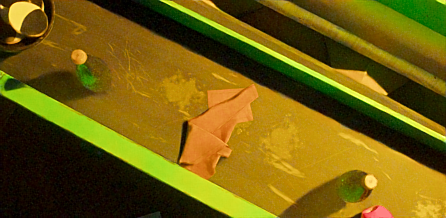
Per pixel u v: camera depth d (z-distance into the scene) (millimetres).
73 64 1221
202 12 1325
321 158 1174
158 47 1229
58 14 1247
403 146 1180
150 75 1215
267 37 1351
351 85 1322
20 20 1171
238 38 1151
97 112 1196
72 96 1204
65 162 2024
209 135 1167
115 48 1229
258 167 1170
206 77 1214
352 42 1371
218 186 1167
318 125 1190
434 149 1184
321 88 1184
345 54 1494
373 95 1324
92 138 1112
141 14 1247
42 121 2057
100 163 2025
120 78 1213
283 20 1573
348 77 1350
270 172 1168
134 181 2012
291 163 1172
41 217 1979
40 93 1132
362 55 1473
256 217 1081
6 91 1131
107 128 1119
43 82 1211
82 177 2013
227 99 1201
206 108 1199
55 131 2049
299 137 1184
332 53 1511
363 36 1352
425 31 1297
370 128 1189
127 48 1229
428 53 1322
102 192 2002
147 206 1992
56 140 2042
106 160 2027
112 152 1106
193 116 1195
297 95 1205
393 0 1254
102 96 1204
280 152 1177
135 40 1233
